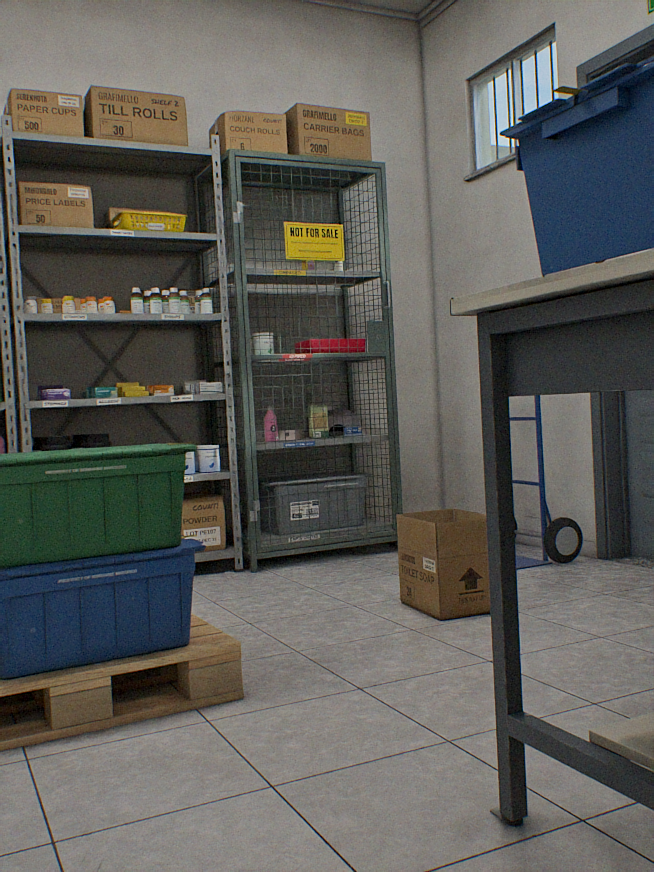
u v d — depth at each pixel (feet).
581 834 4.587
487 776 5.354
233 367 14.143
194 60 13.828
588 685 6.935
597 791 5.074
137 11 13.425
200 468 12.742
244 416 12.494
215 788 5.388
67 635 6.519
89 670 6.481
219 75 14.011
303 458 14.700
